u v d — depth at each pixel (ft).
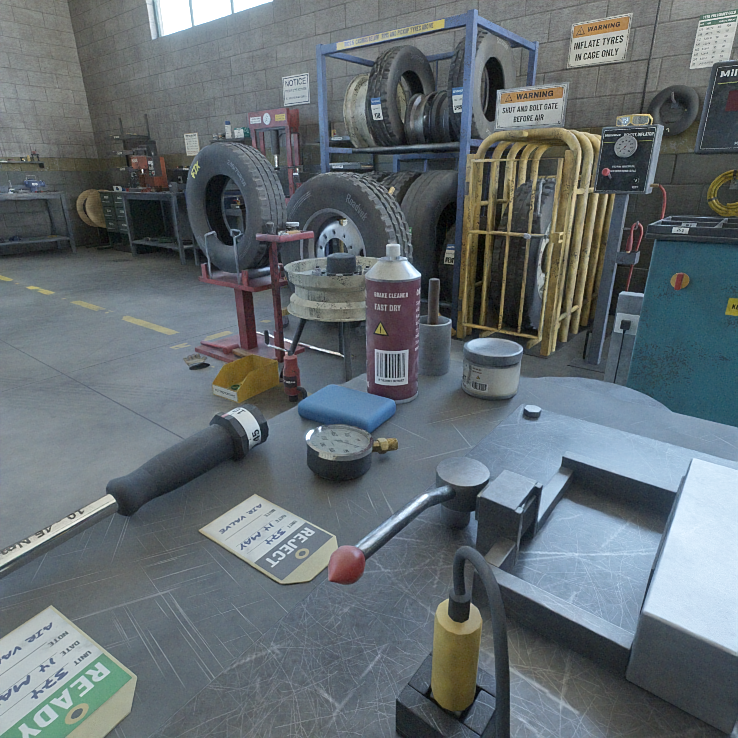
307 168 18.059
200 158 9.226
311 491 1.459
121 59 23.194
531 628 0.964
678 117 10.923
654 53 10.851
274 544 1.244
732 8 9.872
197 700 0.841
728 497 1.083
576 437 1.660
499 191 13.896
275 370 8.841
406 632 0.961
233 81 19.085
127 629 1.021
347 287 7.759
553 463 1.513
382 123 12.262
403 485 1.482
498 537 1.118
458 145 11.670
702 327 4.840
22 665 0.943
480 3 12.752
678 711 0.815
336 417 1.785
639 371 5.324
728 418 4.933
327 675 0.880
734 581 0.862
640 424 1.822
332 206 10.438
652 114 10.960
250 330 10.399
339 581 0.873
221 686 0.864
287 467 1.581
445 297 12.795
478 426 1.822
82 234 27.469
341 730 0.793
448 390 2.128
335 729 0.794
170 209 24.358
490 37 10.603
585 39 11.545
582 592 1.048
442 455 1.637
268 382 8.752
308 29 16.249
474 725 0.723
